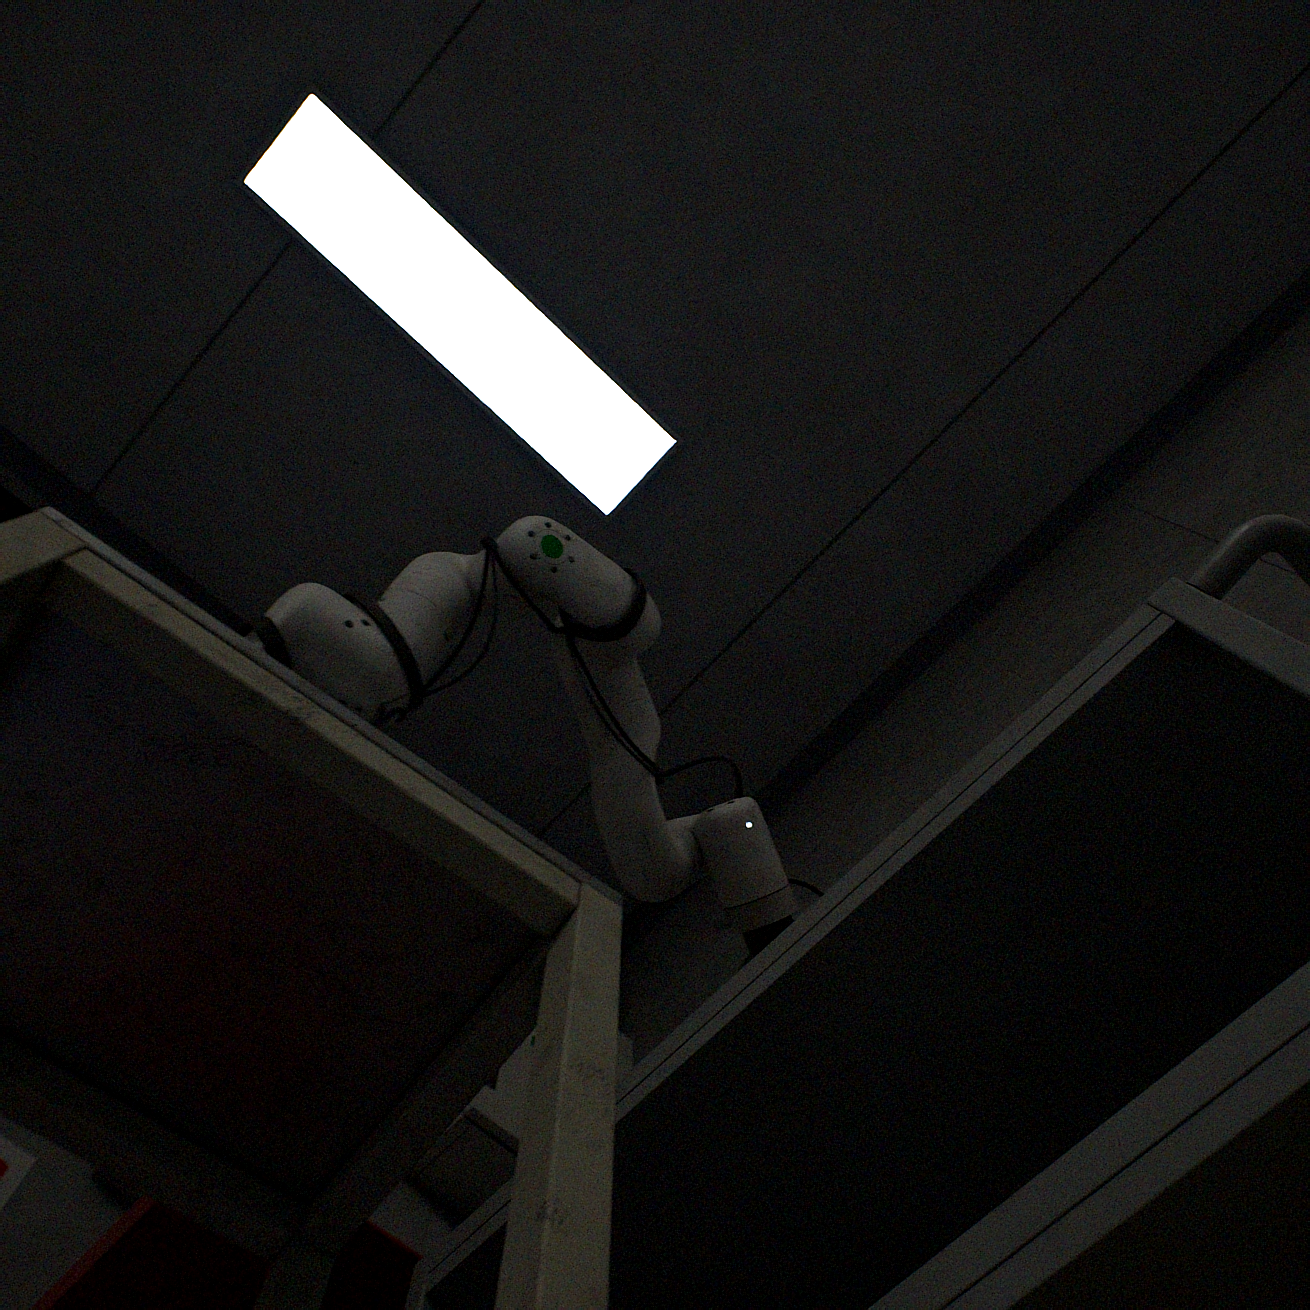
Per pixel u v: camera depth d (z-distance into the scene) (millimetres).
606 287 2146
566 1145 528
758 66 2032
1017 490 2286
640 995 2338
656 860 1151
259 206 2088
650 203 2101
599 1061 602
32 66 2007
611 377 2180
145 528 2272
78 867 752
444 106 2042
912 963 792
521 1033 762
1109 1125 485
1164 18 2022
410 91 2032
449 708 2409
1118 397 2232
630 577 1193
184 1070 805
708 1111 828
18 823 741
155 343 2160
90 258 2110
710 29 2012
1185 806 757
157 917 766
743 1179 848
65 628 700
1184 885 777
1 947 770
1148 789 753
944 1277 497
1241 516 1824
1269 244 2147
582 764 2456
